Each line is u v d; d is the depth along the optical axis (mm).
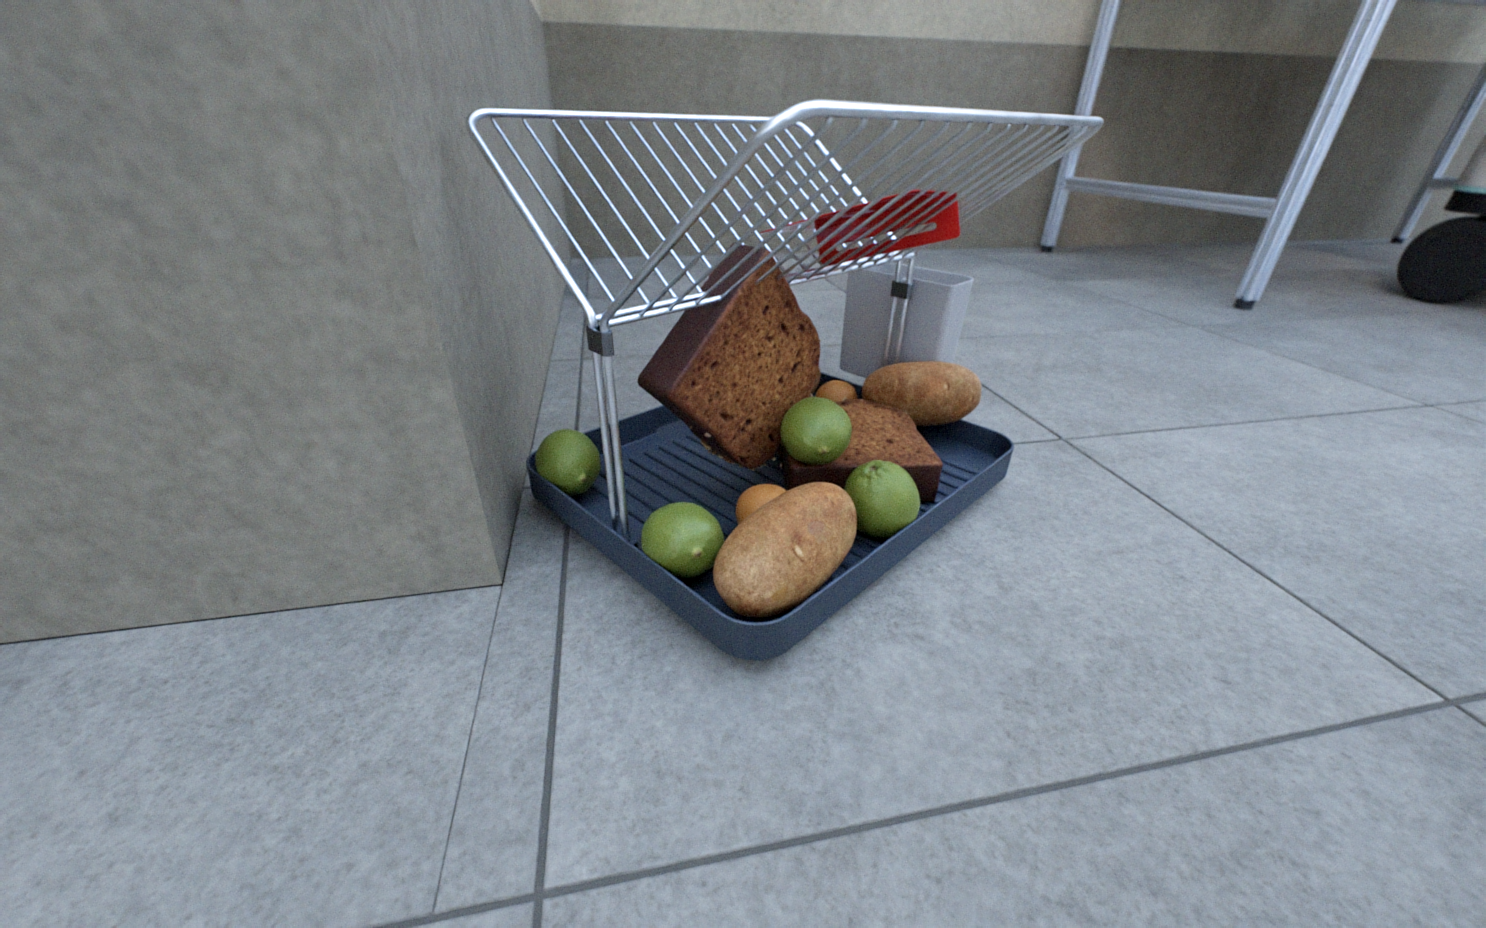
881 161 321
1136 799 339
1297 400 855
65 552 406
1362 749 369
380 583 468
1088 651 436
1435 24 1868
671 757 358
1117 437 744
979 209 555
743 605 396
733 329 455
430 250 381
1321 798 341
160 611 442
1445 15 1860
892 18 1566
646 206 1674
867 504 471
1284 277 1596
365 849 311
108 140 304
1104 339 1097
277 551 437
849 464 532
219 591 443
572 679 408
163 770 347
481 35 628
